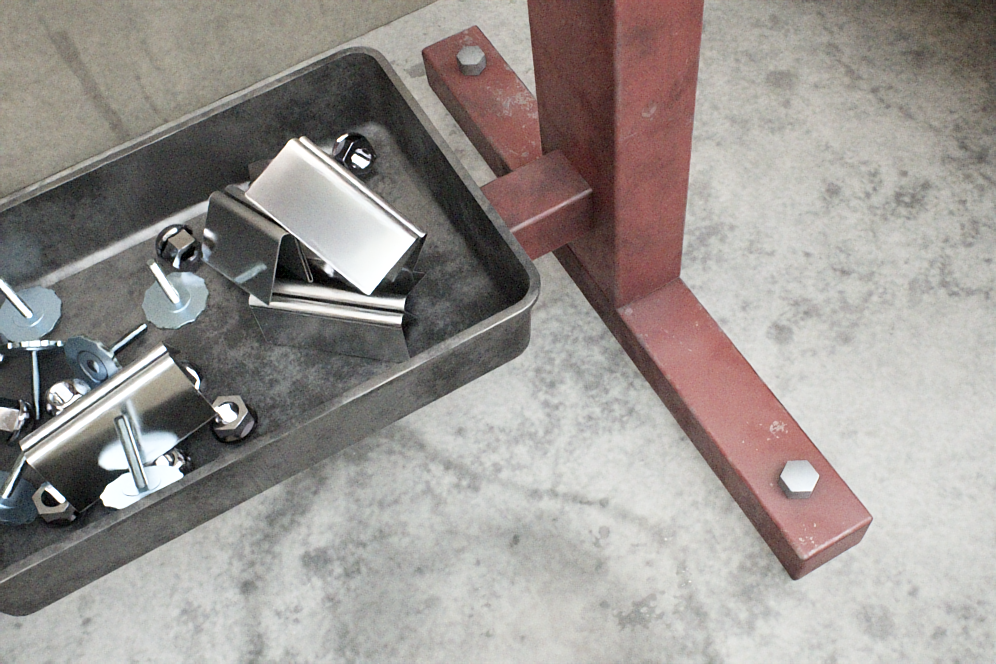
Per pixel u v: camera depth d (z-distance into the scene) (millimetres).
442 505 675
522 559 653
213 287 601
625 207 599
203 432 554
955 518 643
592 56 520
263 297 538
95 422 510
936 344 703
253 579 661
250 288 549
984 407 677
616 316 696
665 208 622
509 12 895
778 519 610
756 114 816
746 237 759
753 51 849
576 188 618
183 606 656
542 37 570
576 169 625
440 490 681
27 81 771
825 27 855
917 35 843
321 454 531
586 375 714
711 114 819
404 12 898
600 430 692
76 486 516
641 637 623
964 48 831
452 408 710
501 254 547
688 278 746
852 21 856
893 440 671
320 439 517
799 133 803
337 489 687
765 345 714
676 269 687
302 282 546
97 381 565
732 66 843
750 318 725
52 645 651
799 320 721
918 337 707
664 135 564
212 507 516
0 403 545
